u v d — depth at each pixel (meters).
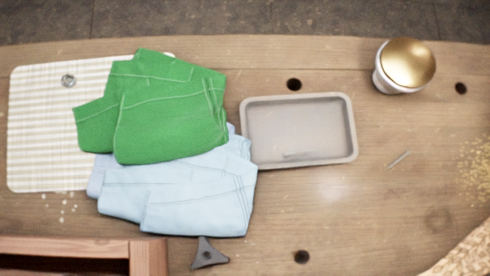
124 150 0.559
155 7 1.585
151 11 1.582
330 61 0.631
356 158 0.607
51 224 0.579
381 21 1.603
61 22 1.566
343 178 0.602
